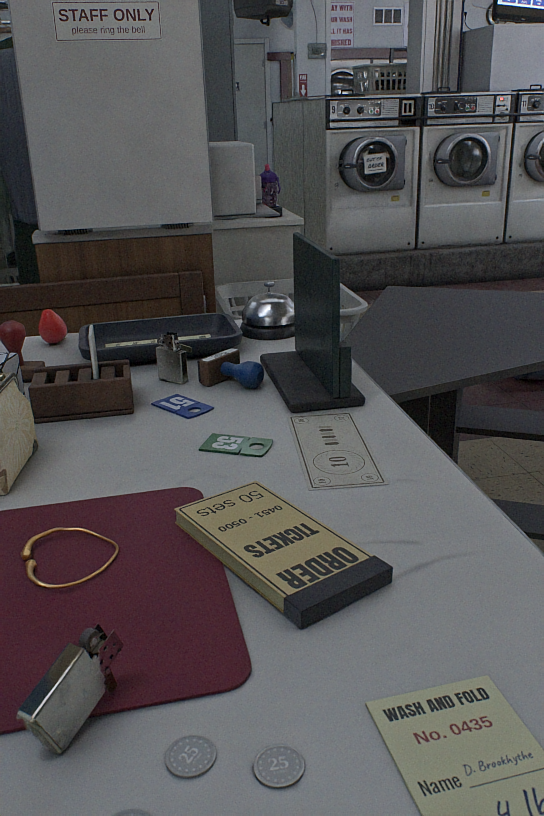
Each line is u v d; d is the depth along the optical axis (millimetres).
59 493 596
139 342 966
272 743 354
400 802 322
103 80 1823
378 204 5103
